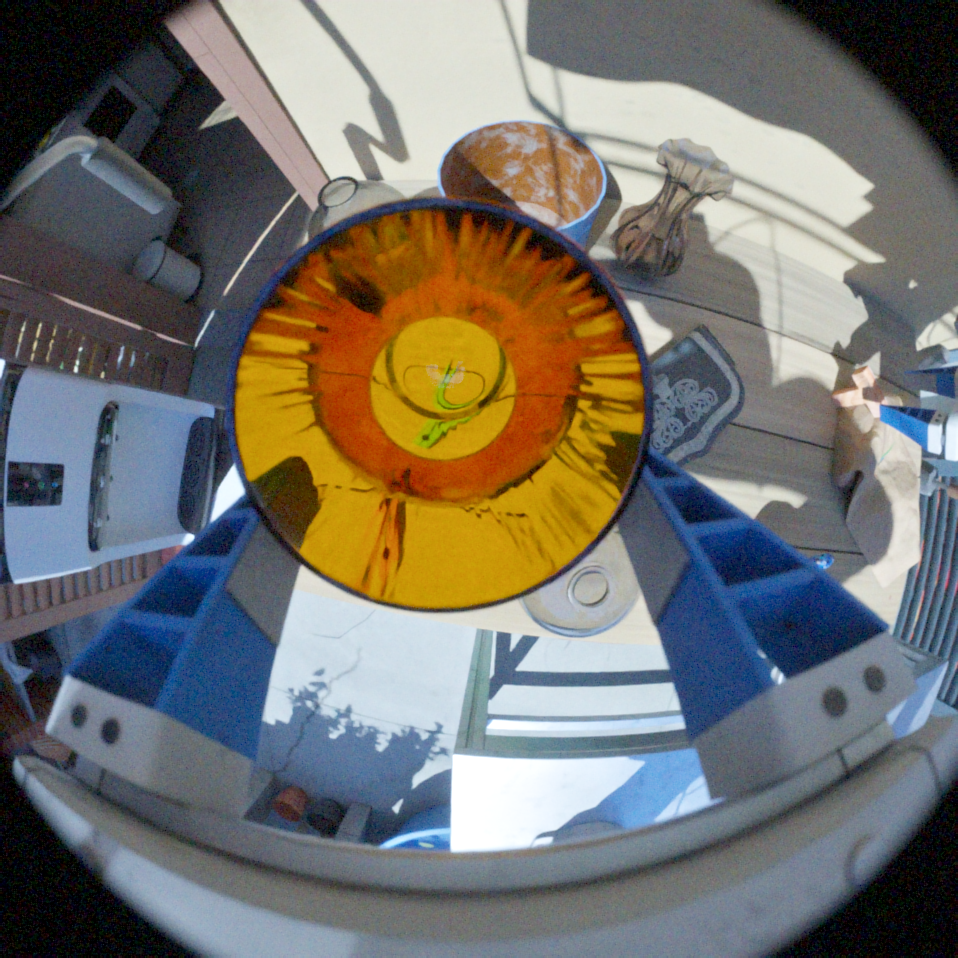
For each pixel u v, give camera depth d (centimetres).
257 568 6.5
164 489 64.2
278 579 7.3
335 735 120.3
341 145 30.0
